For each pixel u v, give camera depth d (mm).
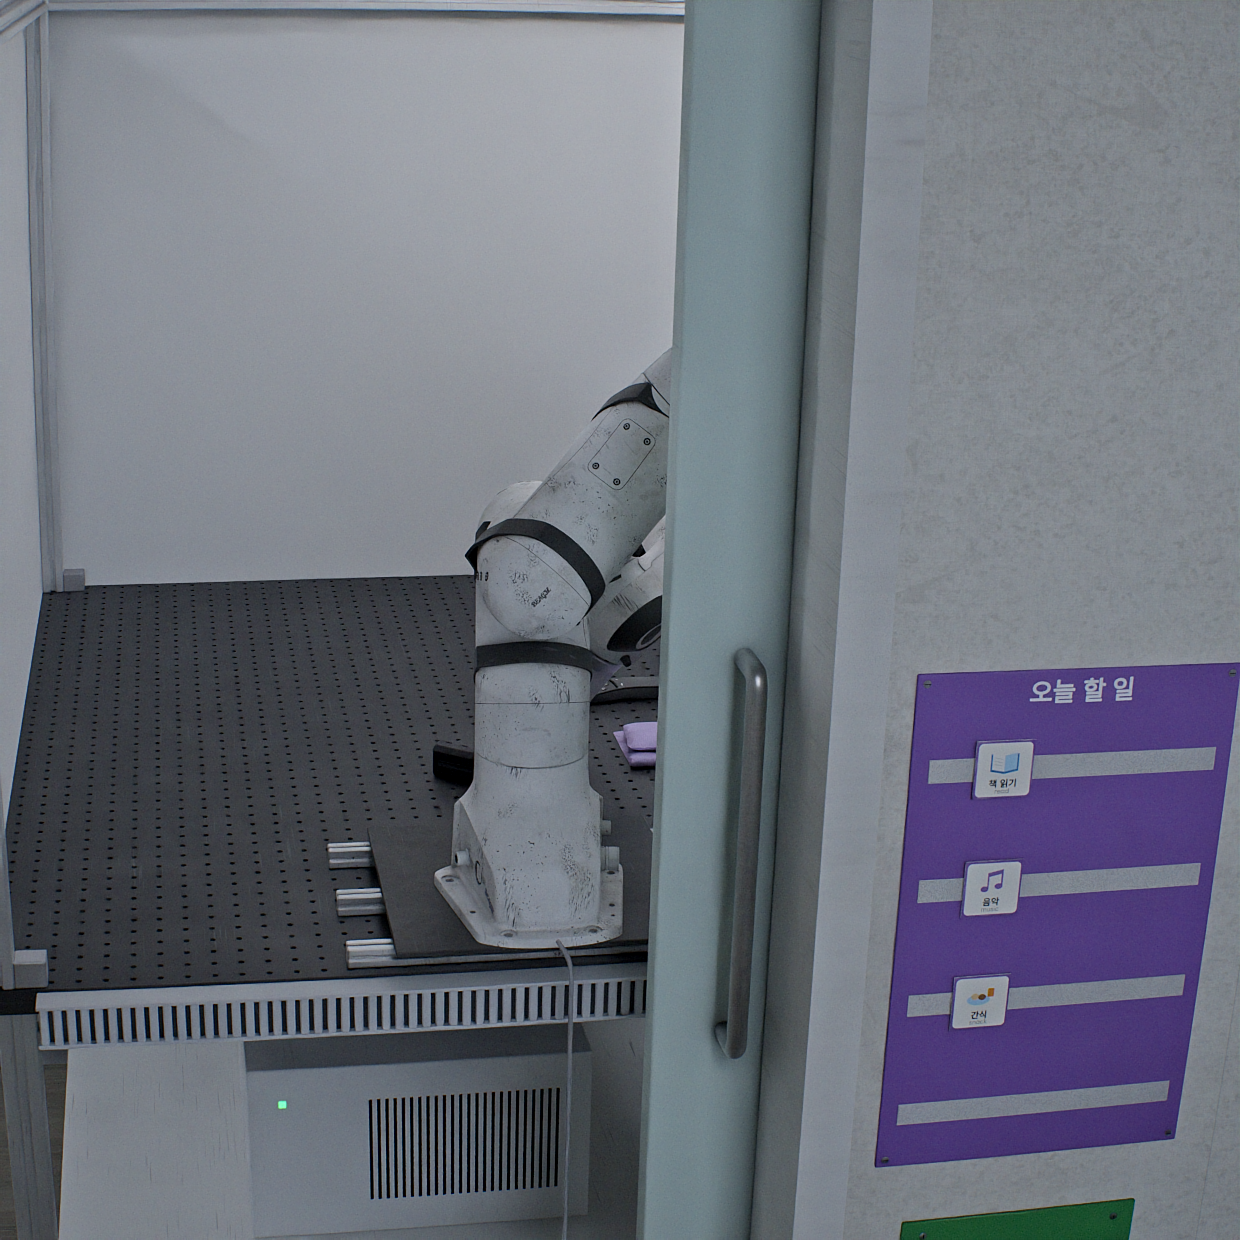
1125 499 1710
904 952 1793
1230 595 1753
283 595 3131
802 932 1809
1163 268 1657
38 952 1981
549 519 1985
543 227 3120
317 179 3037
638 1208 2018
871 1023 1813
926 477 1674
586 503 1996
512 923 2049
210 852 2276
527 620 1969
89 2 2873
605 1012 2059
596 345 3188
